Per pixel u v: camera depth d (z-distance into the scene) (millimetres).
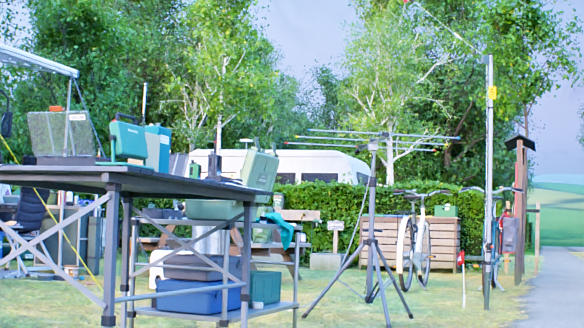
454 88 35259
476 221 11777
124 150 2007
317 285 8028
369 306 5945
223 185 2547
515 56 11790
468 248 11806
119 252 14075
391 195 12144
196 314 3216
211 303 3201
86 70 25979
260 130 46420
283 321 4712
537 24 12071
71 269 7336
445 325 4750
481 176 40252
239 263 3480
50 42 25929
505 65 11740
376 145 4776
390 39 24883
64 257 7953
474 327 4680
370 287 4809
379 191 12232
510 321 4970
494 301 6623
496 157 37343
